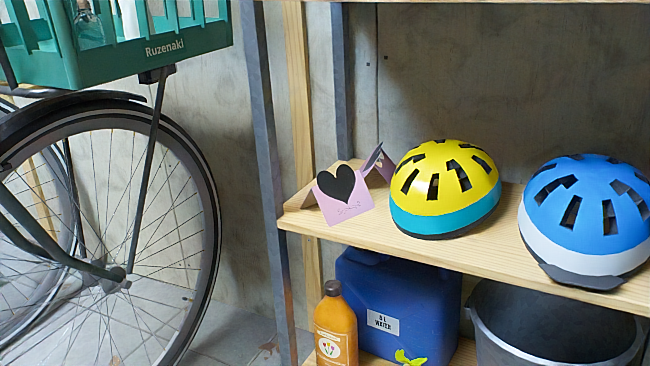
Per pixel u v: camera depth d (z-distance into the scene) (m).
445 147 0.838
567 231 0.673
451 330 1.036
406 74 0.979
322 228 0.847
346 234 0.827
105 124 0.990
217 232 1.326
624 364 0.766
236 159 1.271
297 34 1.037
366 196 0.898
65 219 1.548
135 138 1.418
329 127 1.107
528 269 0.719
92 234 1.707
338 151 1.087
